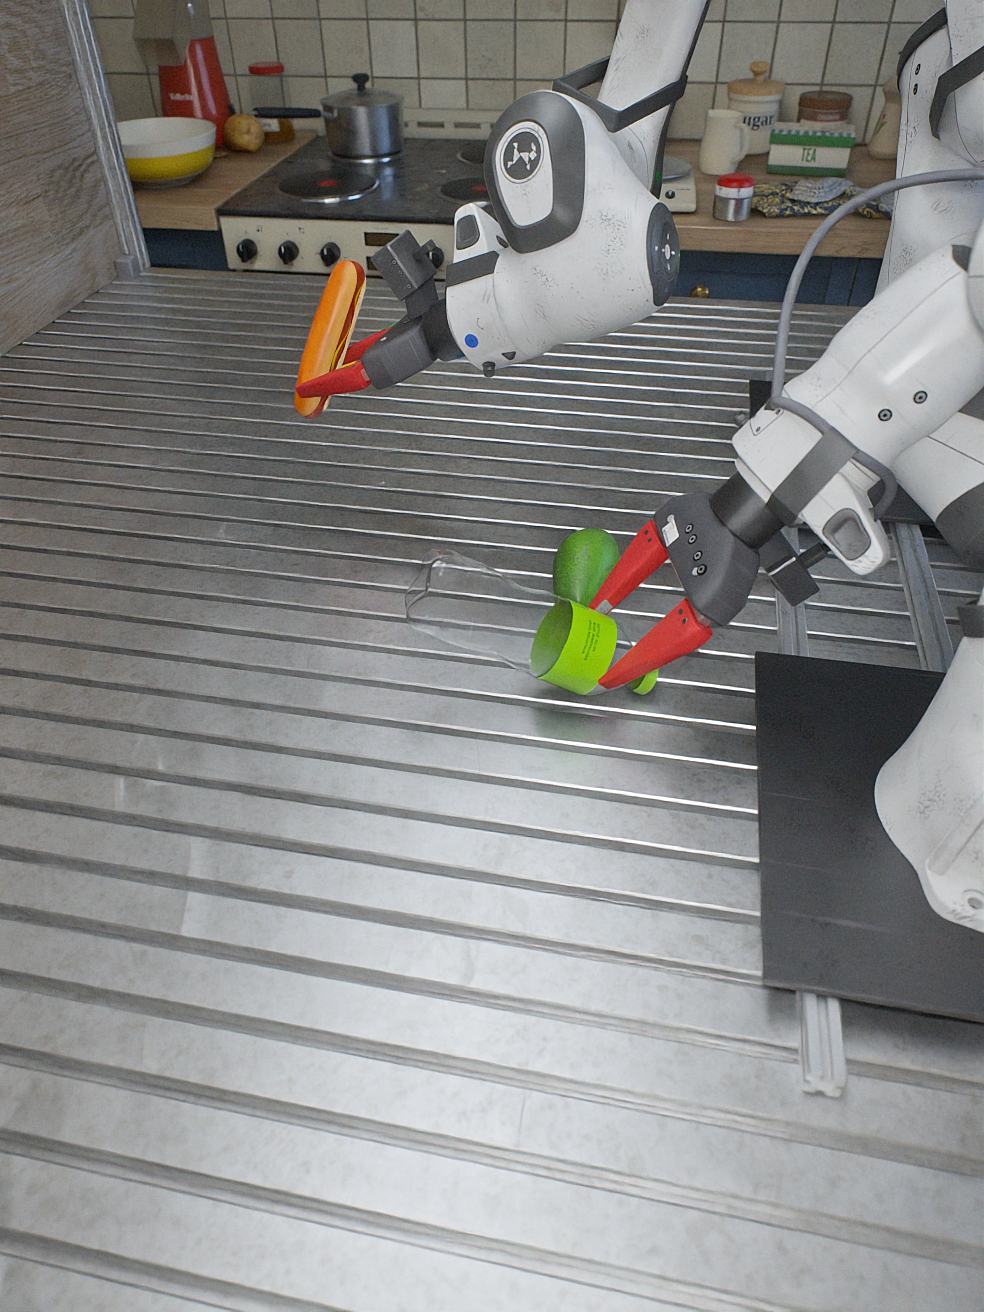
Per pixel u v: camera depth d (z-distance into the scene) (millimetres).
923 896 565
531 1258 456
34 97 1284
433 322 791
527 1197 465
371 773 684
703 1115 506
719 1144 483
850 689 706
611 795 670
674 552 666
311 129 2101
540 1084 520
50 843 639
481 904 596
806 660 732
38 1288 438
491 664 784
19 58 1247
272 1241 452
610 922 585
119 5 2008
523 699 744
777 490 594
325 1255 447
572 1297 433
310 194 1674
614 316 714
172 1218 460
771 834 603
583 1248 448
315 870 618
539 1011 553
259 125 1913
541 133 675
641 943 573
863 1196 463
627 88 755
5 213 1256
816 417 570
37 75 1284
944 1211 458
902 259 849
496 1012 540
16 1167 480
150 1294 436
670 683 758
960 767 537
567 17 1877
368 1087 508
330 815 654
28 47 1261
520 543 911
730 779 674
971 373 550
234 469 1031
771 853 591
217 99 1929
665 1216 458
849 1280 436
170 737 729
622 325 729
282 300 1429
